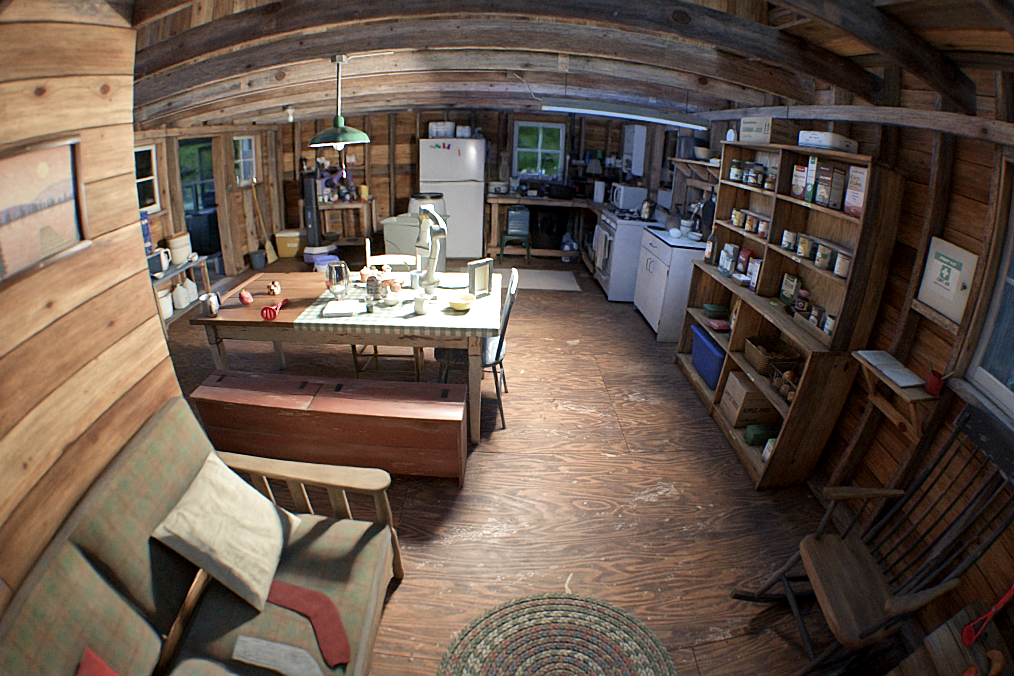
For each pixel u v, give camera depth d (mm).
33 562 452
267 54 1748
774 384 2039
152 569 776
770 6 2055
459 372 3114
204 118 3386
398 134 5951
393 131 5832
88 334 798
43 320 617
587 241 6035
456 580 1563
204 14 1979
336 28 2171
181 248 3580
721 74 1825
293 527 1233
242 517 1058
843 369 1680
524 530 1830
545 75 2888
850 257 1525
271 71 2280
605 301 4605
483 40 1792
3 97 317
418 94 3976
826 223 1909
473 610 1435
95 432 808
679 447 2382
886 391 1513
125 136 831
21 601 320
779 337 2423
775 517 1813
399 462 1998
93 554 603
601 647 1280
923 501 1199
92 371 814
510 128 5815
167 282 3840
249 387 1961
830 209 1633
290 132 5834
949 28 507
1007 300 1496
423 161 5266
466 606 1450
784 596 1326
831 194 1645
